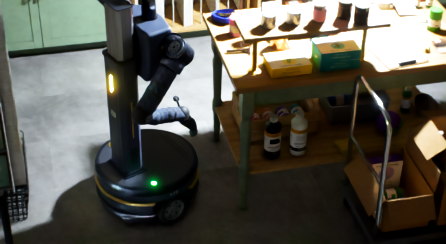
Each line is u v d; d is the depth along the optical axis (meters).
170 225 4.407
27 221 4.413
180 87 5.460
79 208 4.502
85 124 5.115
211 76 5.572
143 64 3.988
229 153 4.908
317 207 4.540
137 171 4.323
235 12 4.608
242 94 4.077
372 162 4.278
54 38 5.649
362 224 4.207
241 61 4.199
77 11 5.579
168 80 3.872
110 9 3.832
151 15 3.961
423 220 4.058
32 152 4.885
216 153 4.906
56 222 4.411
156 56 3.949
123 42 3.895
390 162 4.287
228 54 4.251
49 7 5.516
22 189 4.273
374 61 4.220
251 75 4.097
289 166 4.414
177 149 4.497
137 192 4.227
